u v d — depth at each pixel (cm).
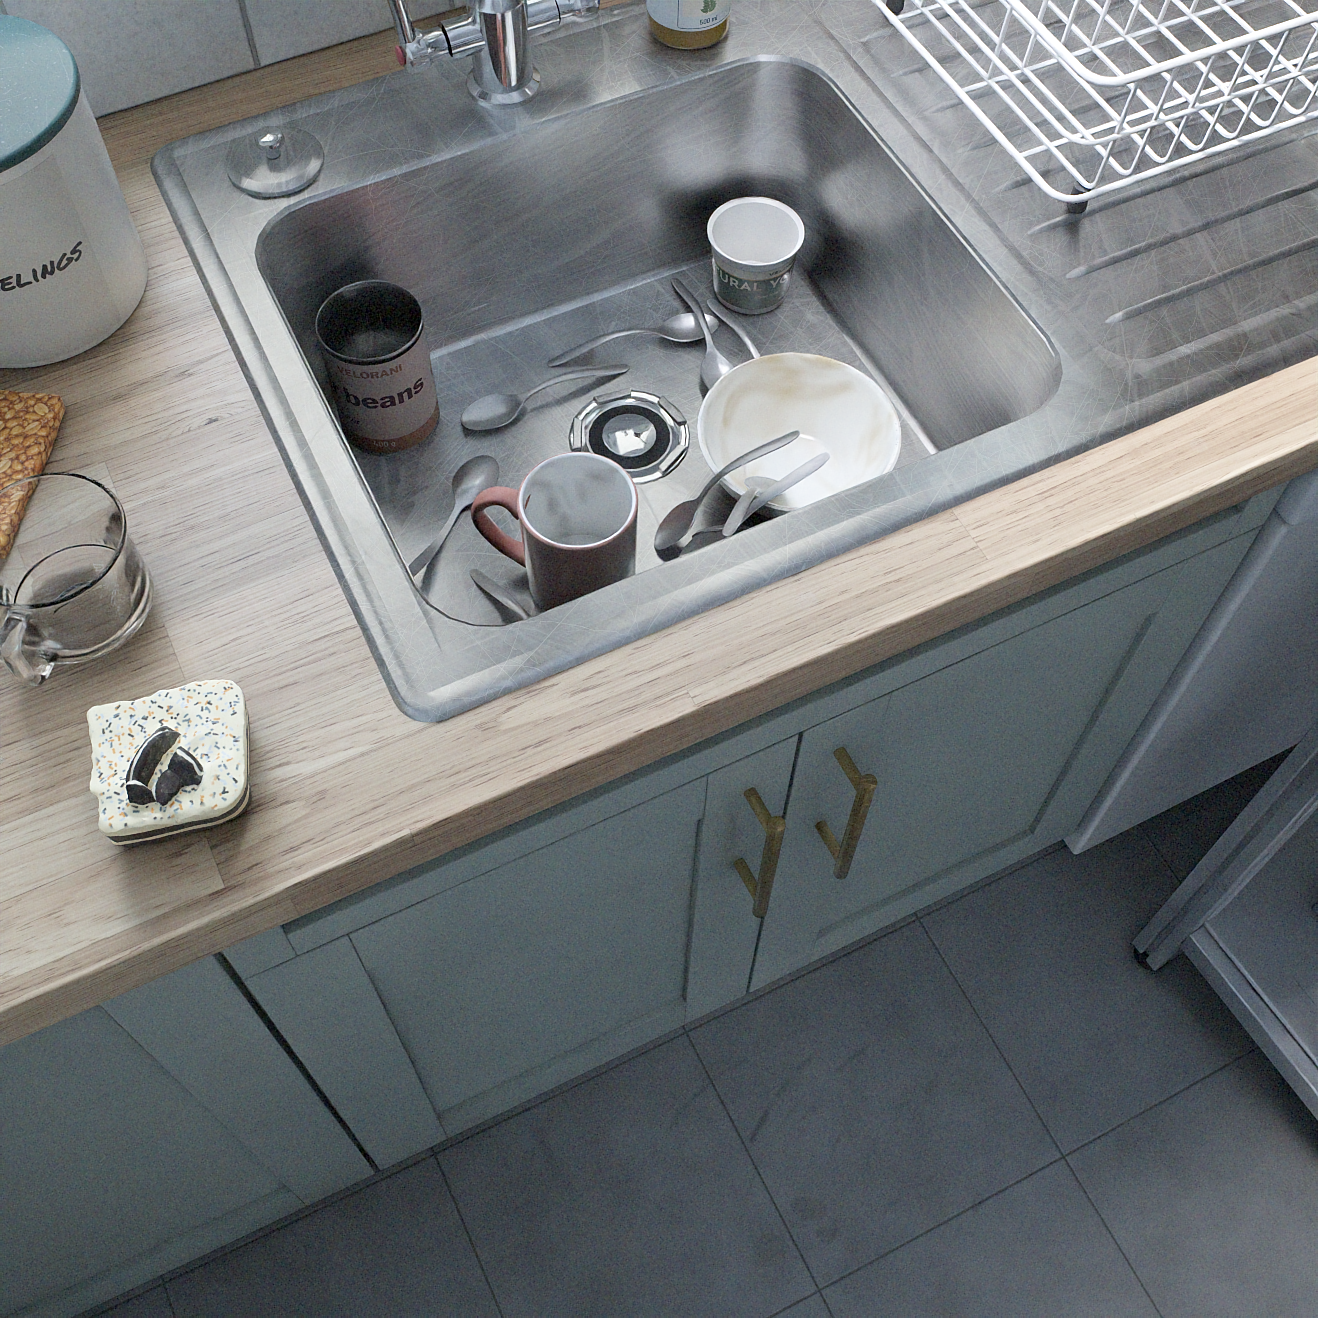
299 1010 99.9
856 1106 159.9
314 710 80.6
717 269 115.9
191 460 89.2
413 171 102.4
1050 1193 155.4
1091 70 108.9
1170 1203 154.9
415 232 106.5
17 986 72.6
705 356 114.7
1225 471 89.6
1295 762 126.3
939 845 142.2
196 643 82.7
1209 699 137.5
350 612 83.8
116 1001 86.1
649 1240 152.7
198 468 88.9
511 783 78.6
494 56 101.8
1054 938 169.8
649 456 111.0
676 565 85.4
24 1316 127.8
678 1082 161.1
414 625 83.2
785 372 109.1
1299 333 95.1
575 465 99.9
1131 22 106.3
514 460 110.8
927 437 112.0
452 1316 148.8
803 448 110.3
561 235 113.0
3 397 89.7
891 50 109.8
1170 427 91.3
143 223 99.3
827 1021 164.6
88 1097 97.5
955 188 101.4
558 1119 158.9
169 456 89.3
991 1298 150.1
